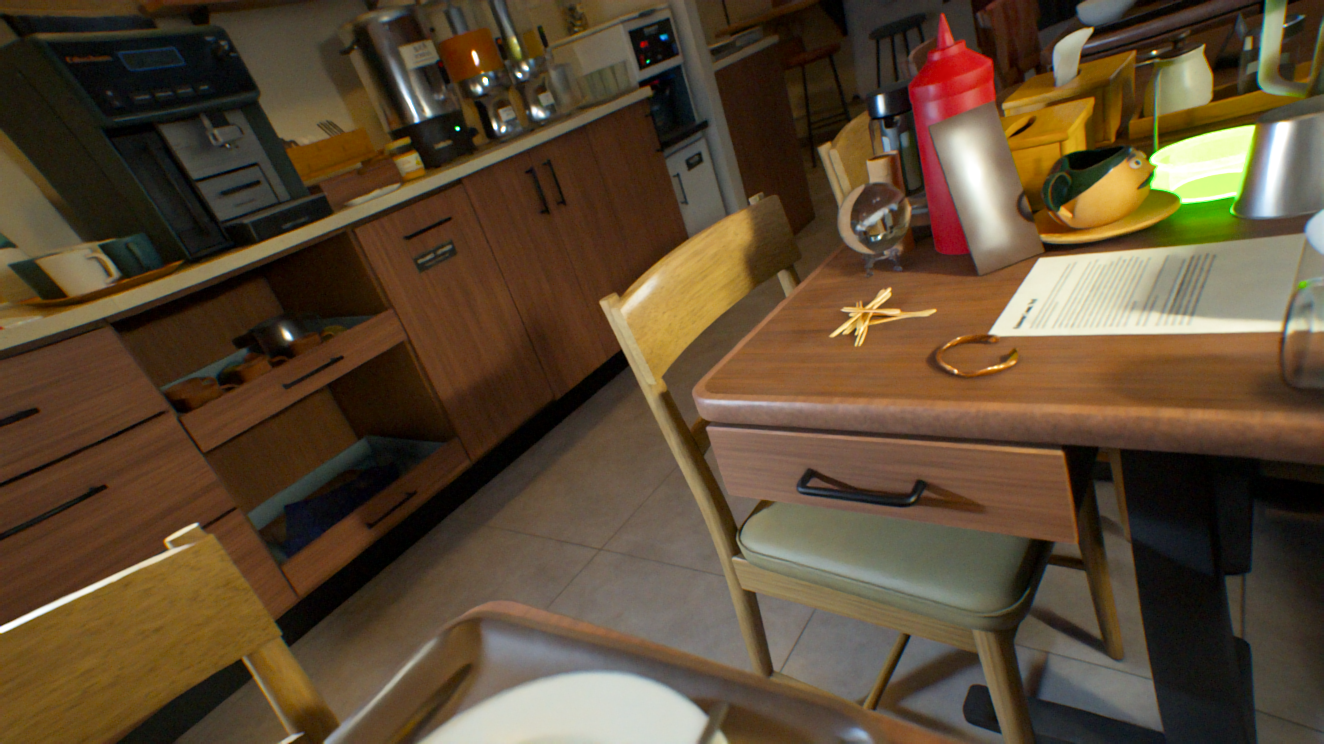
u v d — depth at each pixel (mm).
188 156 1847
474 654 484
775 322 838
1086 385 550
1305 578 1243
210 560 650
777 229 1133
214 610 655
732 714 379
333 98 2542
